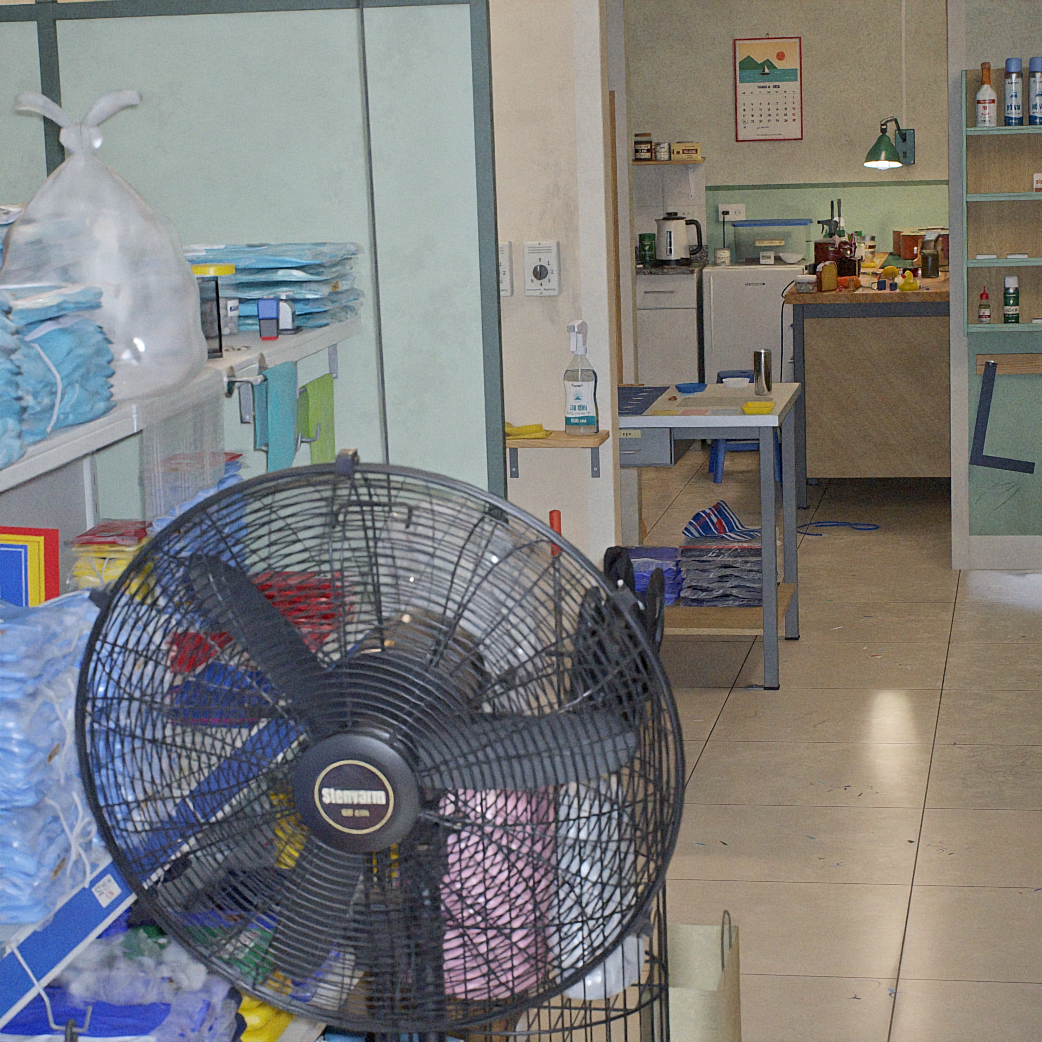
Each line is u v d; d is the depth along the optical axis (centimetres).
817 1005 515.0
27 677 295.7
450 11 456.9
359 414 472.7
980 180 904.1
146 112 470.3
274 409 391.3
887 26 1214.1
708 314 1204.1
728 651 817.2
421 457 472.0
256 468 478.1
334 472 270.4
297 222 468.6
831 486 1111.6
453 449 470.6
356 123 463.5
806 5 1219.2
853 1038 497.4
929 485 1105.3
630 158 931.5
